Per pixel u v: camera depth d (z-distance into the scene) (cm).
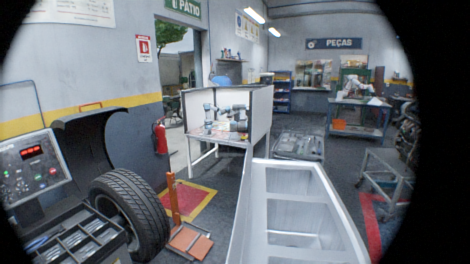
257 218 82.7
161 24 951.7
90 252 73.8
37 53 119.7
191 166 284.3
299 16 587.5
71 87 146.4
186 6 257.6
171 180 182.9
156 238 96.0
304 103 664.0
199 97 288.1
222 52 343.4
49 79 130.7
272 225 100.6
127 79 193.4
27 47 112.4
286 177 126.4
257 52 568.7
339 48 556.3
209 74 327.0
